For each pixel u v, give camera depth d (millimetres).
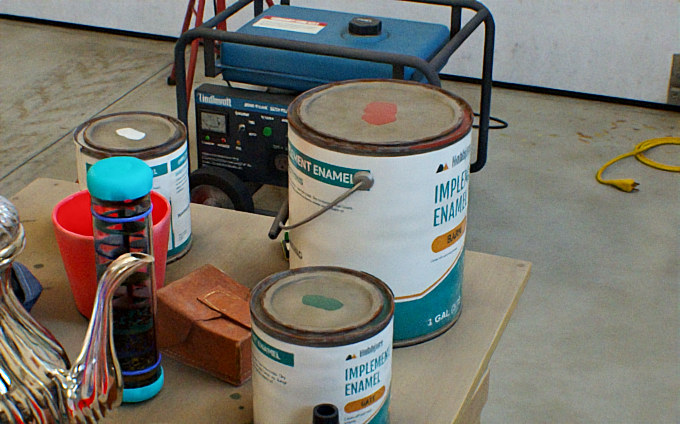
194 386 1078
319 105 1130
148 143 1227
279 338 925
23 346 894
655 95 3581
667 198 3100
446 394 1068
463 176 1100
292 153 1102
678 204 3071
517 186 3159
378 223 1073
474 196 3109
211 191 2829
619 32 3542
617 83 3607
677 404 2340
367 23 2764
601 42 3573
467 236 2924
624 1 3499
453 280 1139
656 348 2507
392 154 1044
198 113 2809
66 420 919
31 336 905
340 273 996
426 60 2719
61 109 3602
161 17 4070
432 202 1077
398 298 1108
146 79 3812
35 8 4236
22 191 1413
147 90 3732
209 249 1294
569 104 3639
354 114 1109
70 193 1408
